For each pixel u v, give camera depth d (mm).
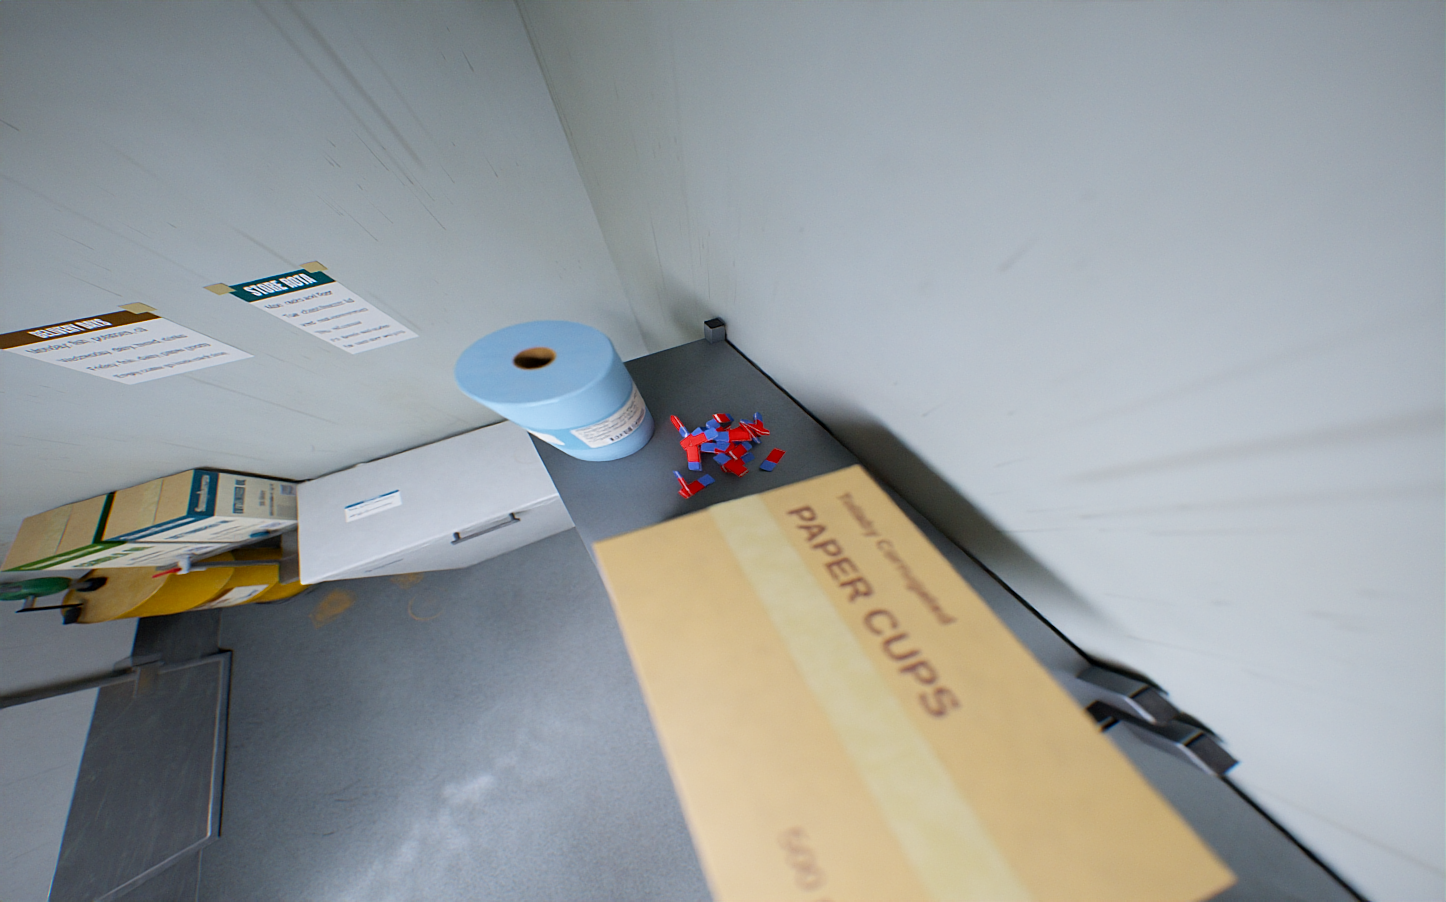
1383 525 163
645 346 1561
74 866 1137
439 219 811
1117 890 174
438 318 1046
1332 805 263
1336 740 234
